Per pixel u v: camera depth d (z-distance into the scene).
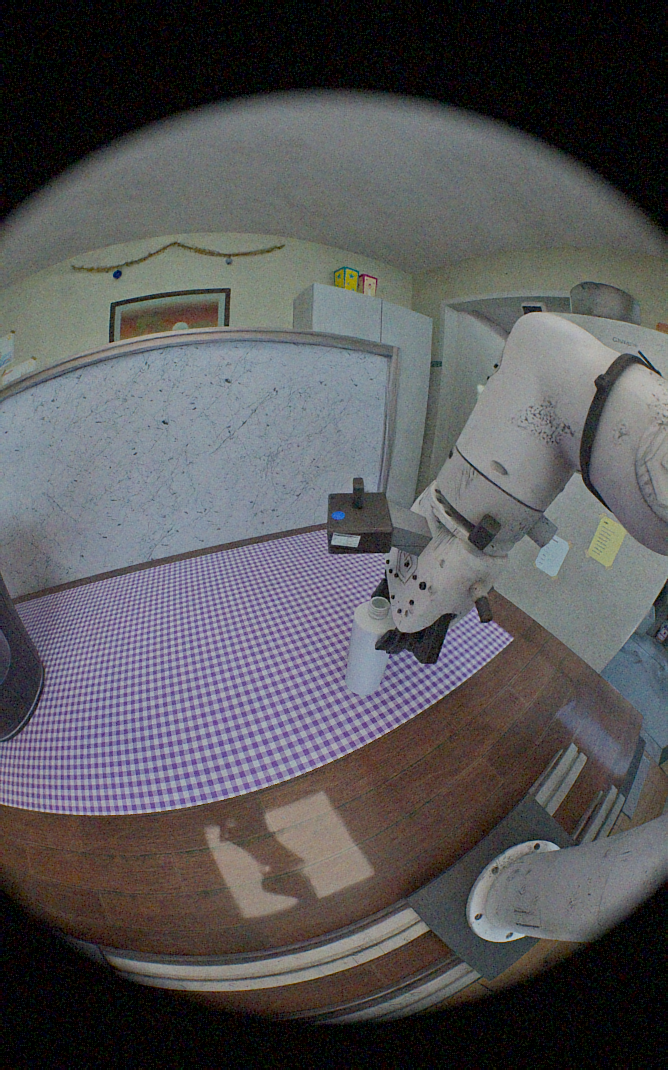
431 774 0.238
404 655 0.406
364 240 0.844
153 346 0.357
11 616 0.210
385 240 0.817
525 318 0.074
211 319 0.998
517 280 0.665
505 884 0.066
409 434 1.646
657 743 0.419
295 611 0.490
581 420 0.069
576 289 0.285
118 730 0.245
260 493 0.680
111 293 0.614
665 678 0.731
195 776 0.223
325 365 0.572
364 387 0.649
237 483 0.637
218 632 0.432
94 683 0.297
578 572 0.576
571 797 0.151
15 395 0.229
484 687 0.342
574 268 0.345
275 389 0.556
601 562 0.498
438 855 0.145
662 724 0.488
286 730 0.295
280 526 0.759
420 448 1.749
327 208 0.541
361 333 1.147
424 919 0.064
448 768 0.242
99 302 0.608
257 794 0.218
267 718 0.307
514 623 0.457
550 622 0.685
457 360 1.453
